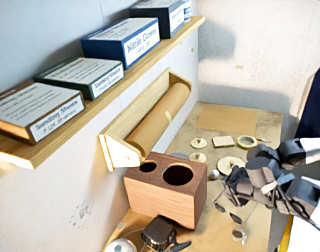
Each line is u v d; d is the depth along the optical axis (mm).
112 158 859
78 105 442
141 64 620
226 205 1045
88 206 818
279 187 561
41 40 556
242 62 1536
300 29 1317
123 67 554
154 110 981
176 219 966
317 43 1321
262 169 589
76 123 428
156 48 711
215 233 948
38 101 424
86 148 760
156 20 703
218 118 1569
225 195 784
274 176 582
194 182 902
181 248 869
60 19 593
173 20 773
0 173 520
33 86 478
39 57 558
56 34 590
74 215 761
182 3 840
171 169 1053
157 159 1019
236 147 1335
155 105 1112
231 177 691
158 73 1131
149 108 1062
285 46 1391
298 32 1329
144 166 1079
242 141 1371
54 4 571
